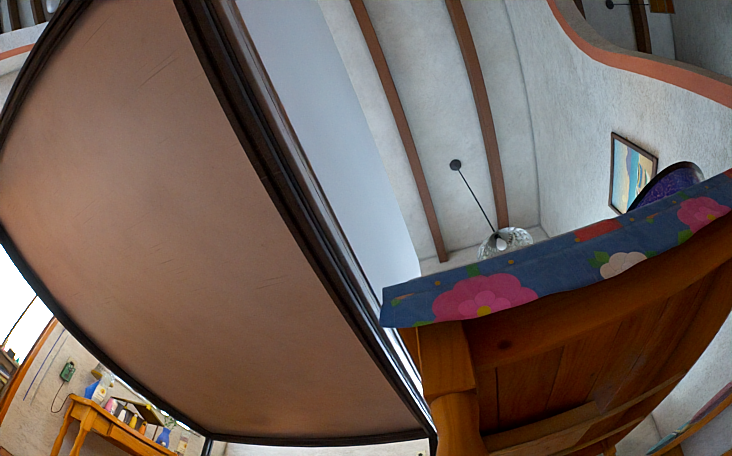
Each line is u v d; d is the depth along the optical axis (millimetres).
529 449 740
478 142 2561
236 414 903
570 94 1589
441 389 327
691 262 298
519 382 587
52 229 469
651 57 805
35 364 870
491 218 2992
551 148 2189
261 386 745
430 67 2225
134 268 515
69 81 300
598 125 1404
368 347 558
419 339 400
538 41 1684
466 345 365
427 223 3042
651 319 489
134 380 854
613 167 1367
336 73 888
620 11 1692
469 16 1965
